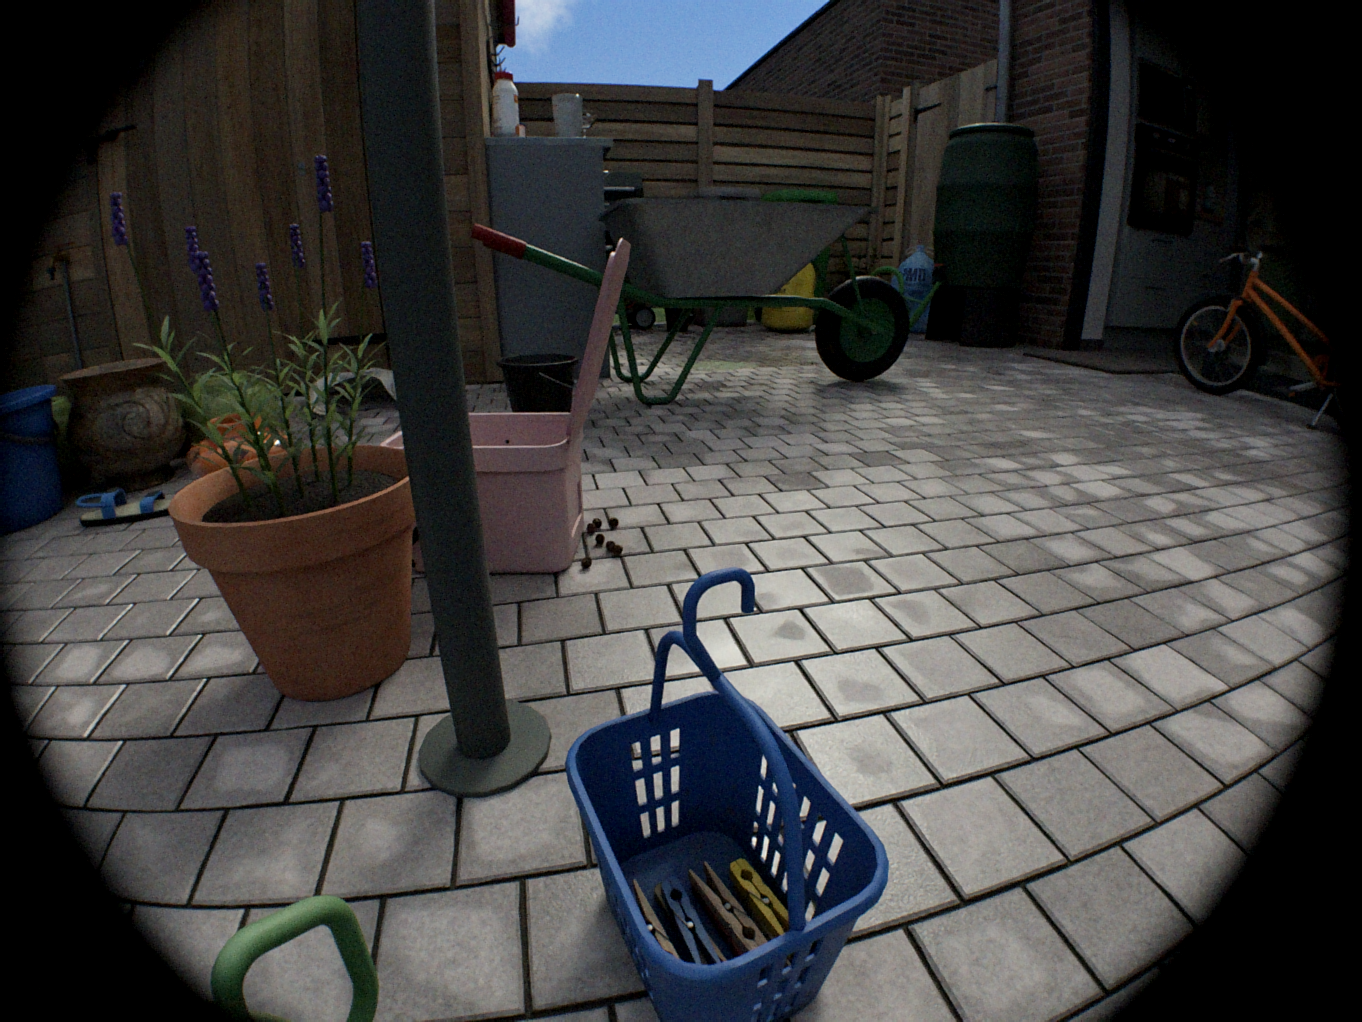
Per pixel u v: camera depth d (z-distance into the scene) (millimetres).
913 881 401
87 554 898
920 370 2545
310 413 614
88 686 578
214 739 530
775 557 889
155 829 418
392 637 613
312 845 425
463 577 449
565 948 361
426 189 359
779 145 4643
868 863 300
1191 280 3429
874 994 328
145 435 1144
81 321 1863
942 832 439
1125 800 449
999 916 369
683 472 1268
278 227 1939
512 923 377
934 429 1595
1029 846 419
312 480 626
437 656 670
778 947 248
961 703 579
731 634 705
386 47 322
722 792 432
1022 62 3253
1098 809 445
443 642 469
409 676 628
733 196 4106
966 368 2614
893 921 374
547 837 444
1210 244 3373
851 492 1145
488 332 2219
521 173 2085
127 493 1174
